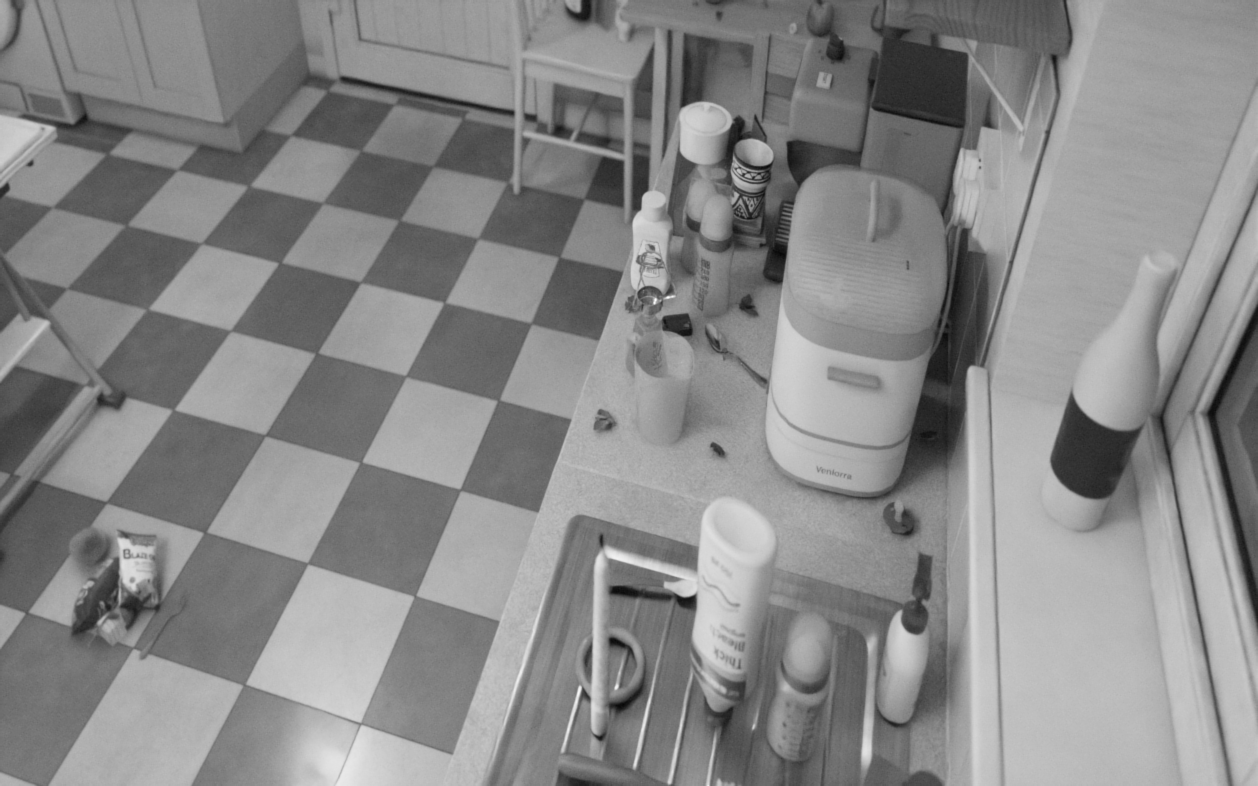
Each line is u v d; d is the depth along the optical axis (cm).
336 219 342.5
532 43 327.8
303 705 223.6
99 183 352.4
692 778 115.1
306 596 242.4
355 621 238.2
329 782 212.1
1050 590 108.2
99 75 358.8
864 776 115.6
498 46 377.1
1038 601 107.2
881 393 130.8
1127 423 103.7
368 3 382.9
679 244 180.7
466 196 353.5
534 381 293.3
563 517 139.0
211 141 368.3
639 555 134.8
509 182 360.0
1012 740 96.5
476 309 313.7
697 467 145.8
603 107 376.4
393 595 243.3
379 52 391.1
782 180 195.2
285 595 242.4
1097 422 105.0
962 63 159.7
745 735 118.8
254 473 267.3
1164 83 103.2
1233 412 108.5
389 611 240.3
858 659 126.0
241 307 311.2
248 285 318.2
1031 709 98.8
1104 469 107.6
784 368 135.9
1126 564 110.8
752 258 178.7
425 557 251.0
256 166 362.1
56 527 253.9
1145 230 112.0
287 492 263.4
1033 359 124.8
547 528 137.7
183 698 223.9
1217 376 105.4
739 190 177.5
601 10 333.4
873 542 137.7
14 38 359.6
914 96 152.4
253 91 368.5
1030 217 120.4
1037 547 112.0
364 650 233.1
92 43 351.9
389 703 224.5
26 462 267.6
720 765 116.3
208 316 308.0
